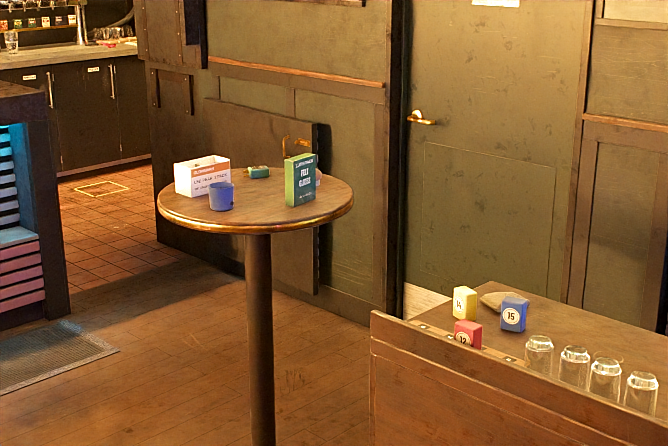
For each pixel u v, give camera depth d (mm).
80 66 6205
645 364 1786
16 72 5880
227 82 4375
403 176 3787
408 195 3810
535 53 3210
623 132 2935
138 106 6619
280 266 4273
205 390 3503
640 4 2791
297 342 3908
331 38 3800
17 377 3600
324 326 4064
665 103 2818
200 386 3533
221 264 4757
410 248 3873
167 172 4938
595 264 3133
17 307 4026
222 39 4326
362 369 3665
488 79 3381
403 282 3951
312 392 3484
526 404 1650
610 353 1833
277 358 3762
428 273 3831
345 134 3873
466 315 1969
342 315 4151
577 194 3112
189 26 4321
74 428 3238
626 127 2923
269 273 2500
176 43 4523
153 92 4817
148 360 3749
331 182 2532
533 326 1959
